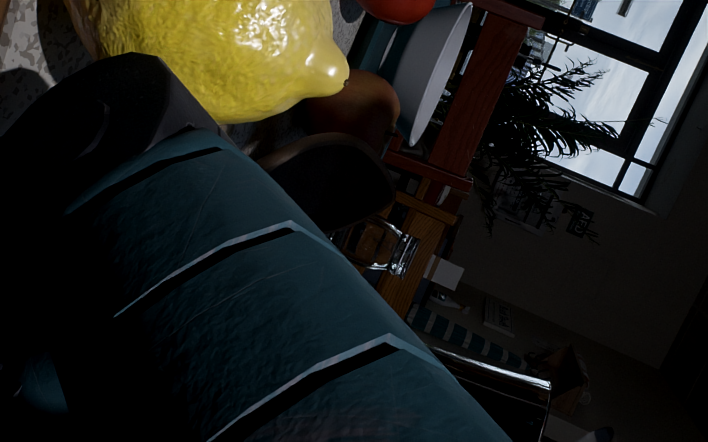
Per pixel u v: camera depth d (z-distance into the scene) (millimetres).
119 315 58
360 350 51
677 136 6936
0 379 123
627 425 4022
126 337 56
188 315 55
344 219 475
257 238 61
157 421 50
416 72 650
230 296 56
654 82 7014
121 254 63
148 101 78
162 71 81
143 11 175
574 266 5652
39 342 90
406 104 664
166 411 50
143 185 69
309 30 188
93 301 61
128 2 176
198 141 74
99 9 181
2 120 212
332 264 59
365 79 487
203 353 52
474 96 1479
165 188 68
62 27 220
